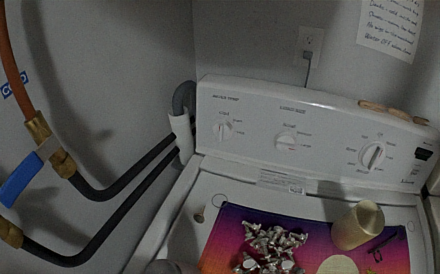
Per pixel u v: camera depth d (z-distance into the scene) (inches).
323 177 13.06
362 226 6.66
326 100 11.20
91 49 7.30
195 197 12.34
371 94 15.19
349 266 7.10
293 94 11.72
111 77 9.44
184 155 18.52
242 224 10.59
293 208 11.40
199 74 21.50
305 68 16.71
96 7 6.41
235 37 17.09
